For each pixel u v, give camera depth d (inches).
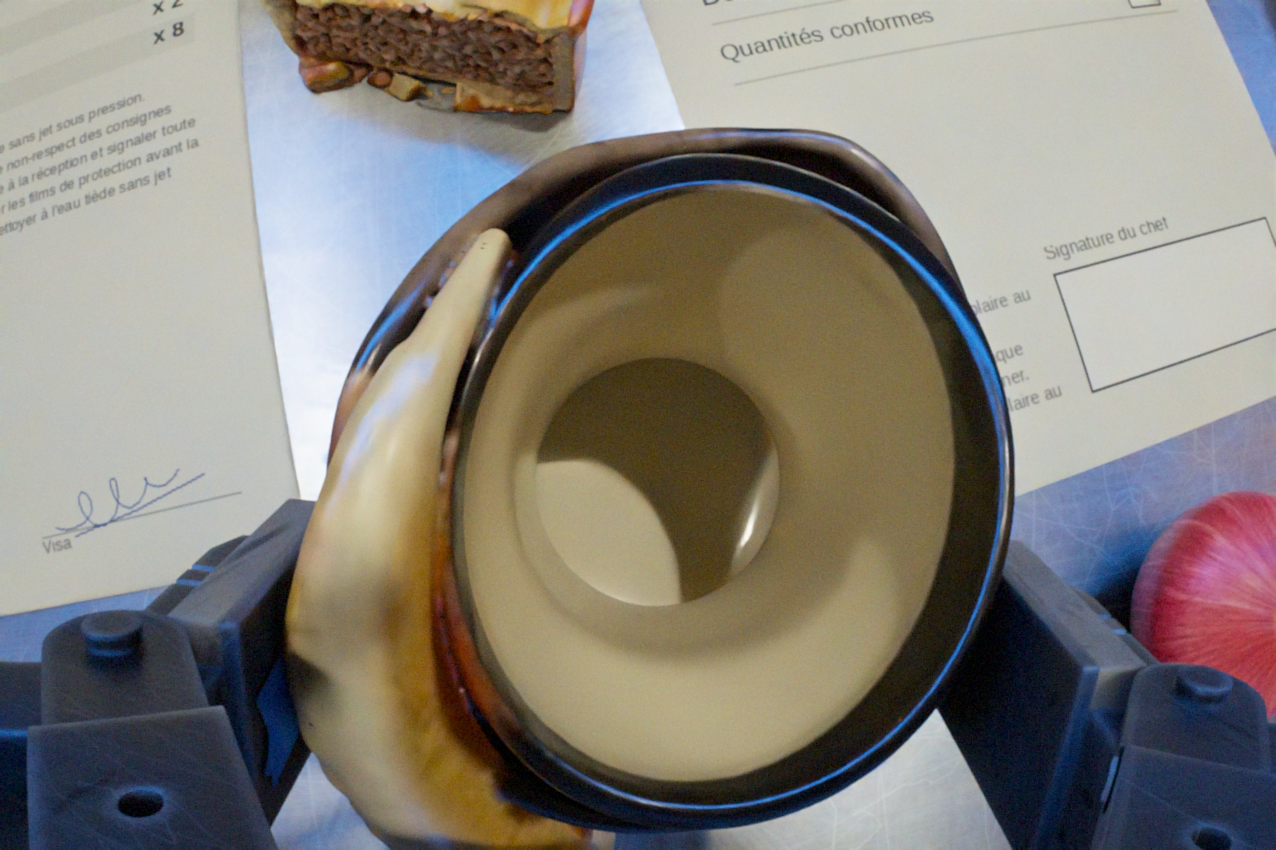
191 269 11.16
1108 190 11.71
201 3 11.64
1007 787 3.51
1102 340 11.44
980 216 11.59
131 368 10.98
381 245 11.33
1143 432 11.30
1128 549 11.15
